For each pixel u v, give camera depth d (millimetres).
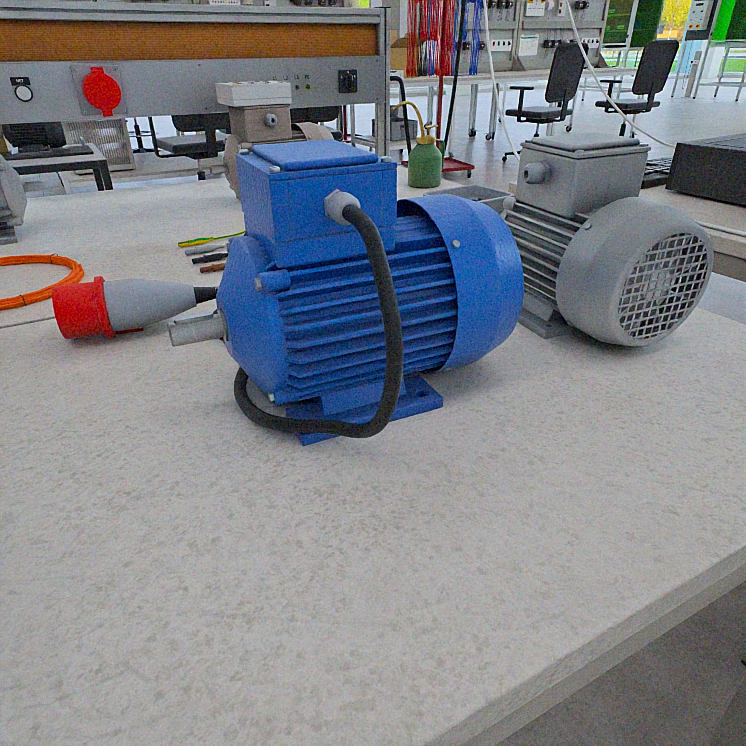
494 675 279
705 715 989
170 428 463
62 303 567
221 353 576
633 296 537
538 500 384
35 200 1174
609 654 330
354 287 420
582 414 473
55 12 1043
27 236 948
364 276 426
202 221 1020
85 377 538
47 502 390
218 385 522
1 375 543
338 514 375
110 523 371
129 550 351
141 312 592
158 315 605
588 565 336
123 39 1124
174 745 253
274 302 397
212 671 282
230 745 253
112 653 292
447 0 4419
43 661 289
